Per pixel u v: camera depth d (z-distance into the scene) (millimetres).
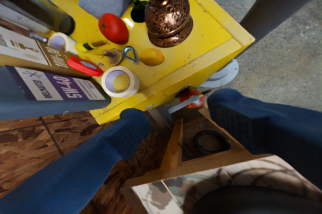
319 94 773
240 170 191
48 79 146
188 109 1080
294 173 168
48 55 181
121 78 231
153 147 574
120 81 232
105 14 161
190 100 289
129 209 278
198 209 182
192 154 858
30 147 212
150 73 208
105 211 237
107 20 164
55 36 250
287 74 818
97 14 225
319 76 765
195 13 174
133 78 194
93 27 242
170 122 917
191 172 225
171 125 916
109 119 255
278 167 174
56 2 272
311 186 163
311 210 128
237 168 193
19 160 191
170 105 1136
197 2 176
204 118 745
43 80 139
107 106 250
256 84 885
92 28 243
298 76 799
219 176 204
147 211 266
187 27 165
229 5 893
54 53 194
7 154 185
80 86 186
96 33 241
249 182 189
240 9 872
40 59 164
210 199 177
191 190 224
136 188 270
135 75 205
